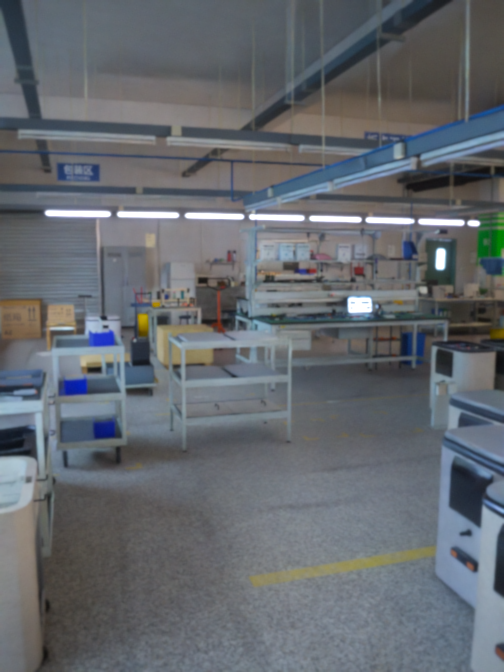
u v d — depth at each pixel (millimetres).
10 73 9247
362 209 15074
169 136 5711
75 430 4672
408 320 7319
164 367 8457
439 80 9662
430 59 8639
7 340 11251
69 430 4671
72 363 8759
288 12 7021
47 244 12921
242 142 5932
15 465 2516
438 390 5339
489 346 5648
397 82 9819
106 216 13269
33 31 7530
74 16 7083
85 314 10832
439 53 8373
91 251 13212
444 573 2716
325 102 11151
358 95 10646
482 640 2039
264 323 7112
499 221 13492
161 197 8873
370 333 8162
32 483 2242
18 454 2847
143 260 13160
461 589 2591
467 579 2548
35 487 2317
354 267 15144
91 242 13201
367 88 10196
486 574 2016
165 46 8170
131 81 9799
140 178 13390
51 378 7640
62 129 5401
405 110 11681
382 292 8009
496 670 1967
